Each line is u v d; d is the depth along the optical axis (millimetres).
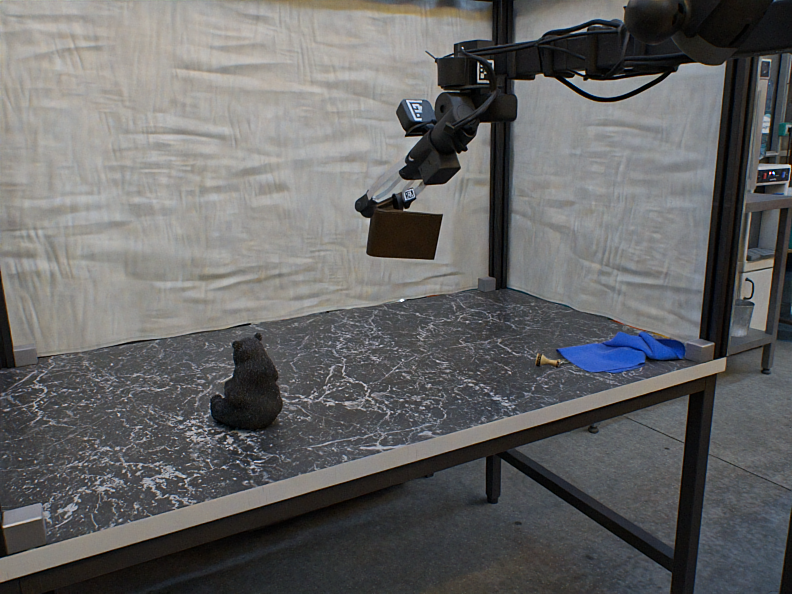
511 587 1701
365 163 1675
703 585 1695
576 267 1673
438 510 2053
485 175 1872
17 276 1354
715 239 1271
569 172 1668
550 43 834
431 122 964
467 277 1918
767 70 2929
